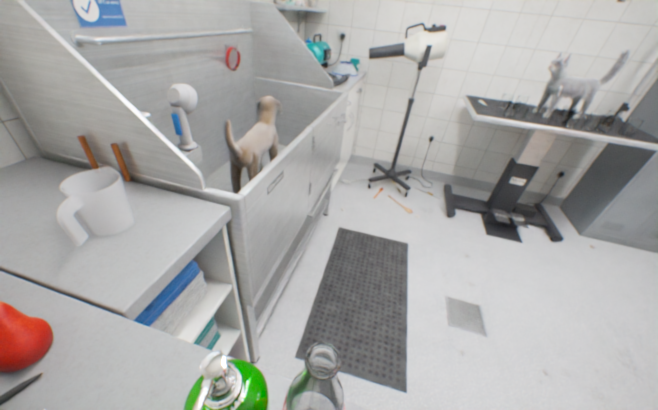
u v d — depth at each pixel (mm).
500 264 1862
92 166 701
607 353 1404
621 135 1622
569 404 1193
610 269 1920
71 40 756
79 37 757
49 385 333
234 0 1357
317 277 1633
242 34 1484
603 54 1890
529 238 2125
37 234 526
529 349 1383
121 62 901
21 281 443
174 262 504
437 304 1554
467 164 2579
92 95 592
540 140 1913
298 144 954
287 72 1628
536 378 1271
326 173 1544
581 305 1640
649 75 1884
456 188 2666
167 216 602
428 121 2462
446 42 1811
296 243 1616
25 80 624
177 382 347
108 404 323
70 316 403
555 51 1952
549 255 1983
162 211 614
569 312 1590
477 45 2058
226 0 1303
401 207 2314
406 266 1763
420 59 1906
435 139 2525
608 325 1542
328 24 2257
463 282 1703
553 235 2101
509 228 2185
